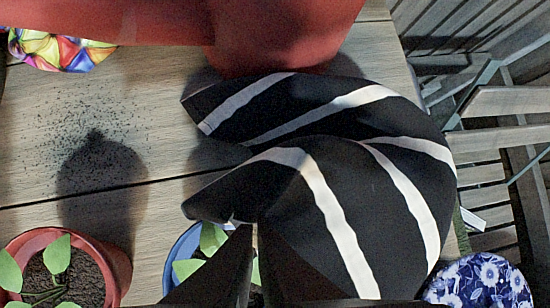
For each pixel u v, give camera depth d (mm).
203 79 237
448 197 150
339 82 177
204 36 187
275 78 190
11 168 199
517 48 773
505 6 613
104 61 227
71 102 216
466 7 590
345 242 142
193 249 162
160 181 219
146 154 219
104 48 205
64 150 209
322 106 188
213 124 195
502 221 692
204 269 81
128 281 189
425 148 165
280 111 193
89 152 212
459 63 830
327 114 194
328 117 196
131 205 210
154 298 201
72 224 200
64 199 203
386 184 139
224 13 162
